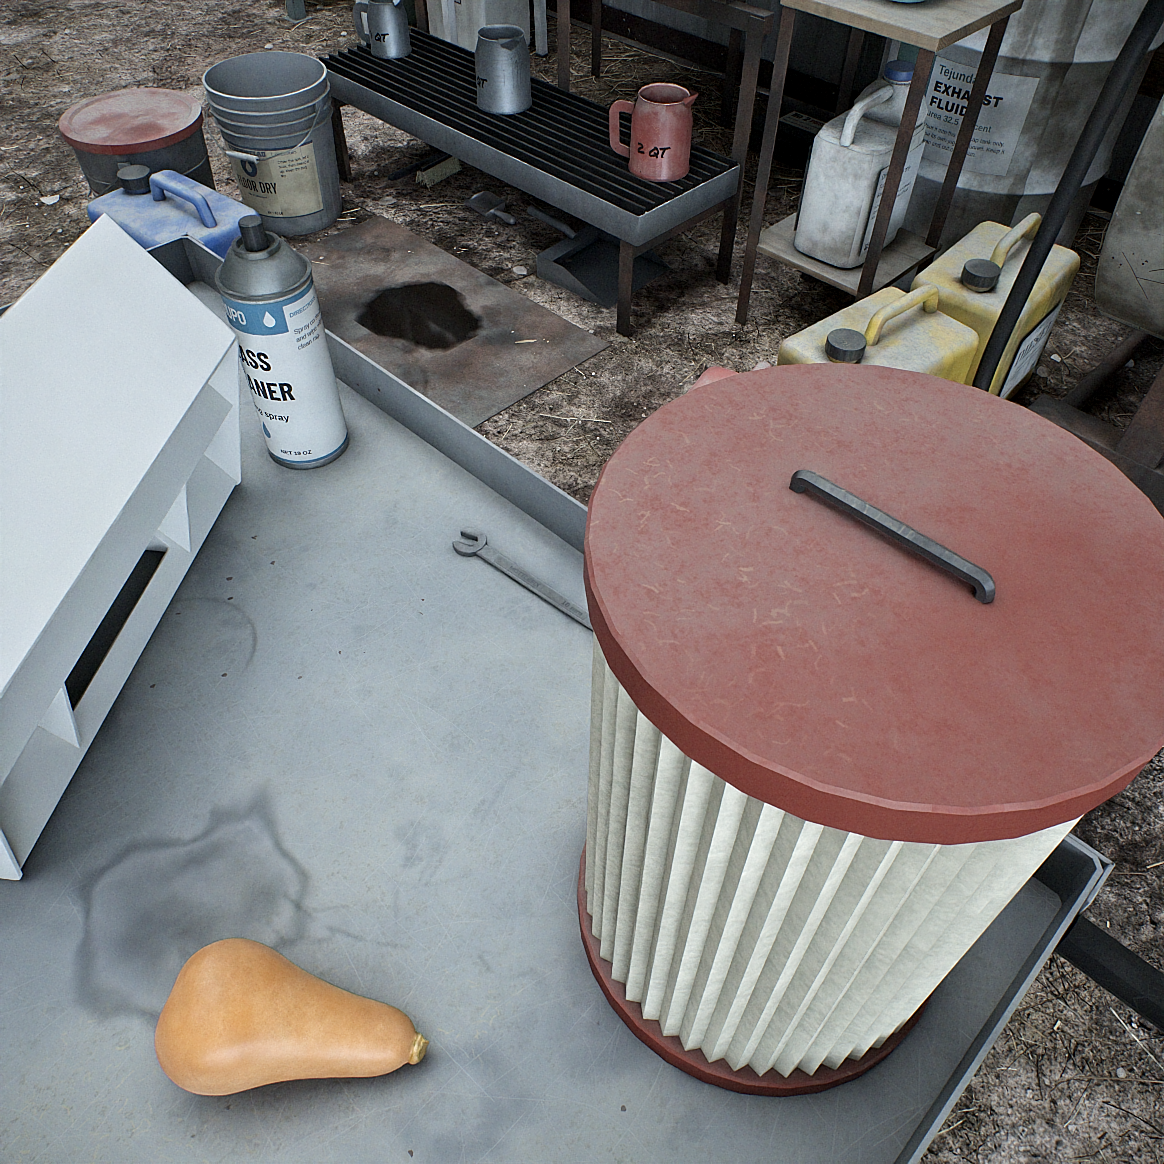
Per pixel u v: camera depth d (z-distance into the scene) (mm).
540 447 2021
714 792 291
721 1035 421
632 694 285
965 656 276
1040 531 311
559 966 501
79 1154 441
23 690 500
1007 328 1719
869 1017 394
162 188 1986
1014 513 316
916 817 247
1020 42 1939
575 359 2227
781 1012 389
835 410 351
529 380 2171
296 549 698
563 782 574
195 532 692
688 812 306
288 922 515
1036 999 1281
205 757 582
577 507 669
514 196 2757
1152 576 298
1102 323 2359
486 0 3272
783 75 1899
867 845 276
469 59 2585
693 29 3374
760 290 2433
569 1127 451
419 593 672
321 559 692
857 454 335
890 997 373
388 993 491
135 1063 467
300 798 564
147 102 2270
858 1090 464
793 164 2898
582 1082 464
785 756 253
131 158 2145
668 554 302
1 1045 472
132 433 541
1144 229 1545
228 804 561
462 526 717
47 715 548
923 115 1978
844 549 304
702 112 3161
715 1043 431
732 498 319
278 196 2501
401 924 515
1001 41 1844
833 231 2054
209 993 424
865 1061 454
